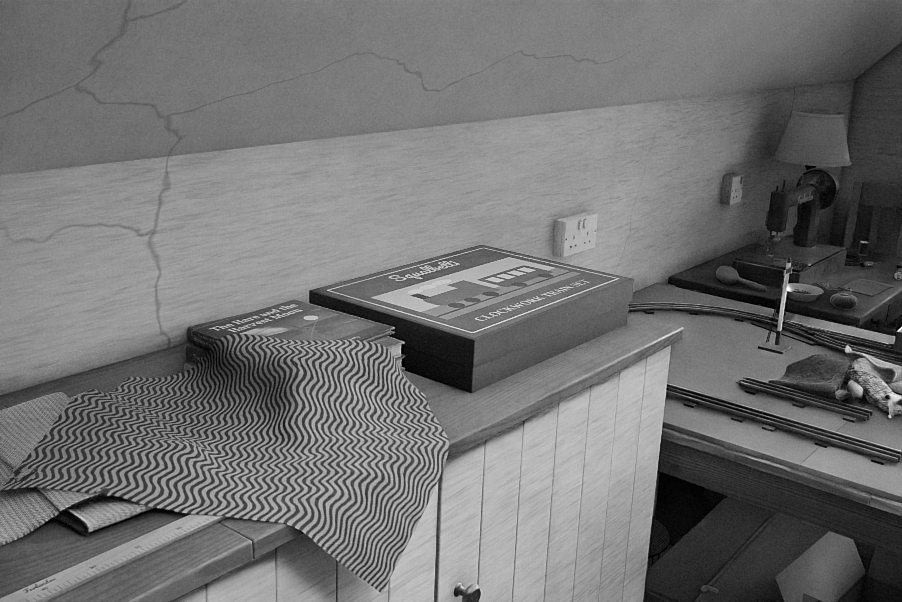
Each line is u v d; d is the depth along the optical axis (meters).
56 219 1.371
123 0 1.131
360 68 1.583
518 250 2.289
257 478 1.142
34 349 1.387
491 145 2.121
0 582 0.935
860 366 2.061
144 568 0.967
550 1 1.754
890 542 1.681
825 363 2.091
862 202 3.851
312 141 1.714
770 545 2.371
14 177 1.311
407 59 1.645
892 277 2.984
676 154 2.817
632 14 2.020
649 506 1.858
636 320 1.789
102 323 1.464
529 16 1.760
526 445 1.454
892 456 1.753
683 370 2.151
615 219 2.619
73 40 1.143
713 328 2.441
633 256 2.744
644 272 2.818
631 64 2.284
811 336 2.399
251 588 1.063
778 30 2.707
